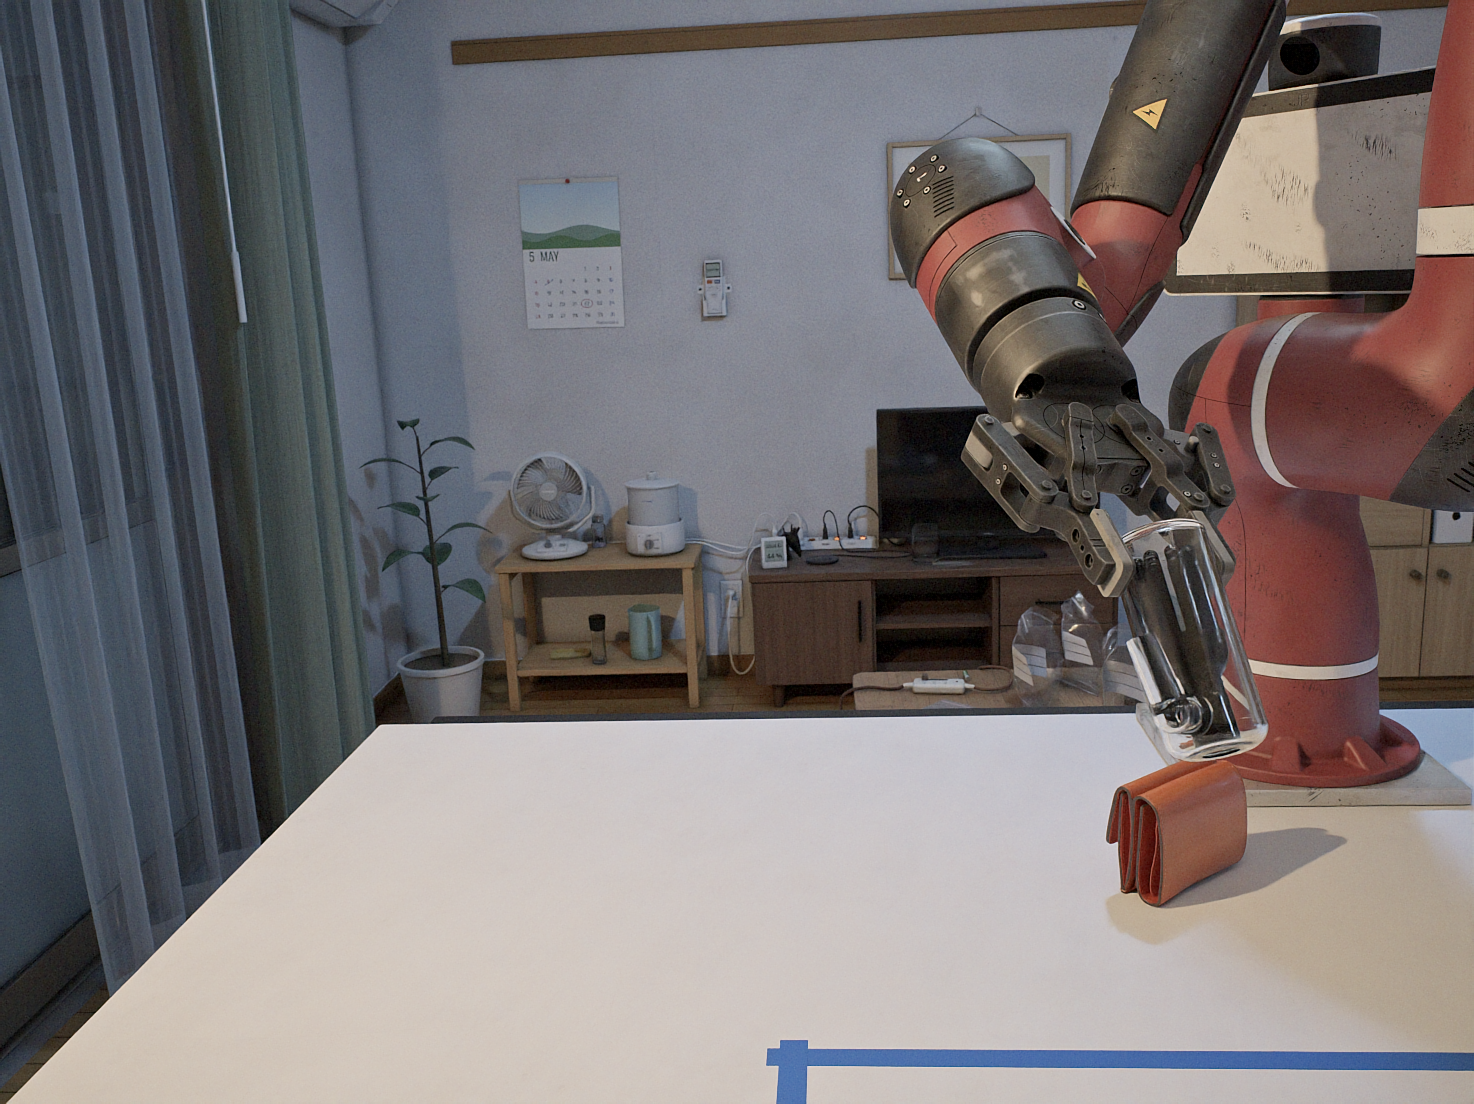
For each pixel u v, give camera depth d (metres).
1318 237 1.014
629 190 3.785
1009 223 0.702
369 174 3.824
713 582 4.030
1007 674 2.699
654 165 3.765
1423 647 3.597
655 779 1.159
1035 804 1.070
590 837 1.045
